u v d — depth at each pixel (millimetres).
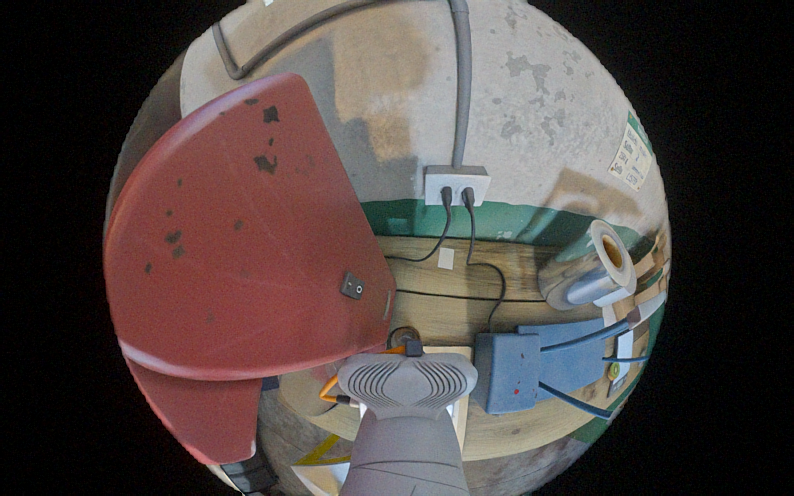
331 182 89
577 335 183
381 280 221
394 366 77
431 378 68
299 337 69
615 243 116
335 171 92
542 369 183
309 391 273
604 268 113
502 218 319
